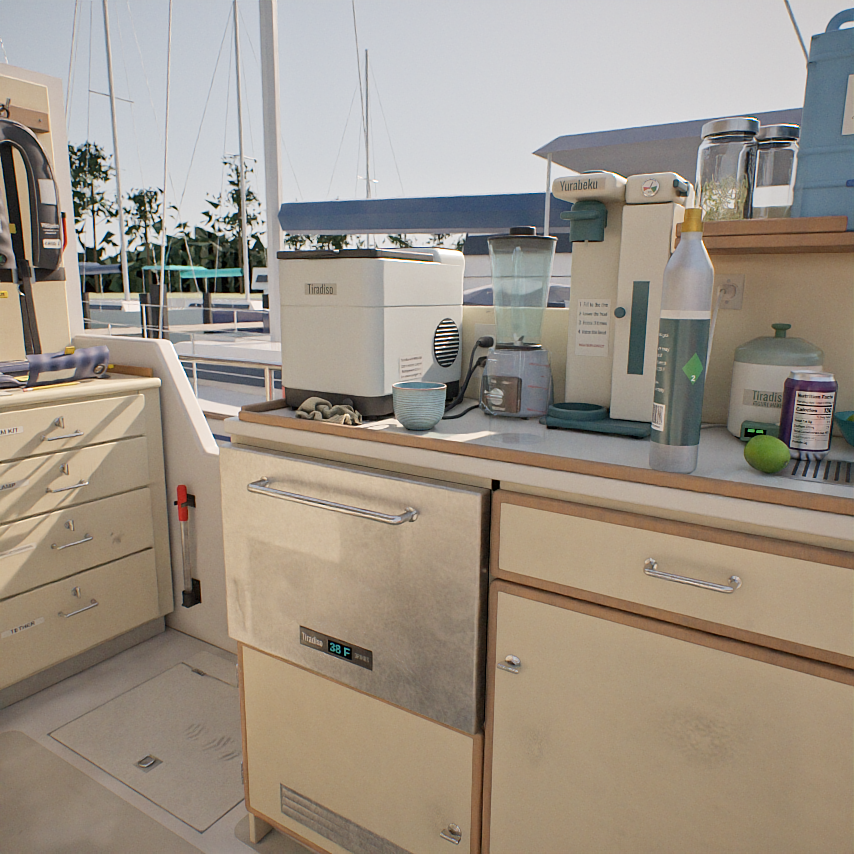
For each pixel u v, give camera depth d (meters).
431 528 0.980
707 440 1.084
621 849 0.923
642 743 0.881
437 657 1.012
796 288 1.115
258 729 1.307
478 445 0.952
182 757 1.662
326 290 1.202
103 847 1.391
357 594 1.079
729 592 0.763
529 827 0.999
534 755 0.974
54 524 1.846
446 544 0.970
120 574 2.036
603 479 0.858
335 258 1.183
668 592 0.831
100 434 1.930
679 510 0.813
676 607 0.828
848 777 0.754
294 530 1.133
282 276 1.253
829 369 1.108
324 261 1.194
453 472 0.992
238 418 1.227
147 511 2.091
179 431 2.110
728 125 0.987
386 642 1.062
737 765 0.819
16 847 1.388
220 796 1.535
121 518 2.018
